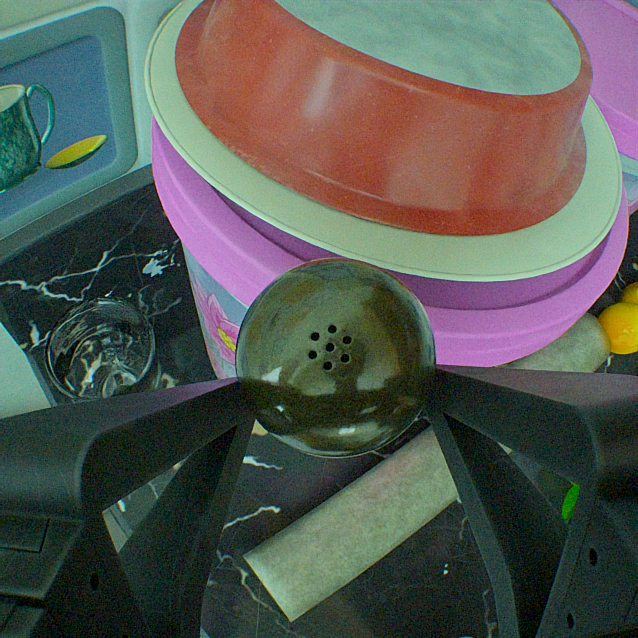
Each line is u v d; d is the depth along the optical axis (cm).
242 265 19.5
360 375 9.5
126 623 5.7
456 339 19.3
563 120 18.7
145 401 8.2
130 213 38.1
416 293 20.4
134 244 41.7
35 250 33.6
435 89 16.3
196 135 19.6
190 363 46.1
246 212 20.6
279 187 19.4
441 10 19.1
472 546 43.2
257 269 19.0
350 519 38.2
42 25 21.7
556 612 5.8
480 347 20.2
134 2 24.3
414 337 9.9
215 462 10.3
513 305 21.1
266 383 9.9
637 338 49.6
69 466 5.2
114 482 5.9
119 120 31.4
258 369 10.0
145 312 47.4
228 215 19.6
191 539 8.6
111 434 5.9
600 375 7.3
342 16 17.3
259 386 10.0
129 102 30.7
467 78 17.0
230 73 19.3
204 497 9.4
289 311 10.0
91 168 33.4
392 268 18.1
